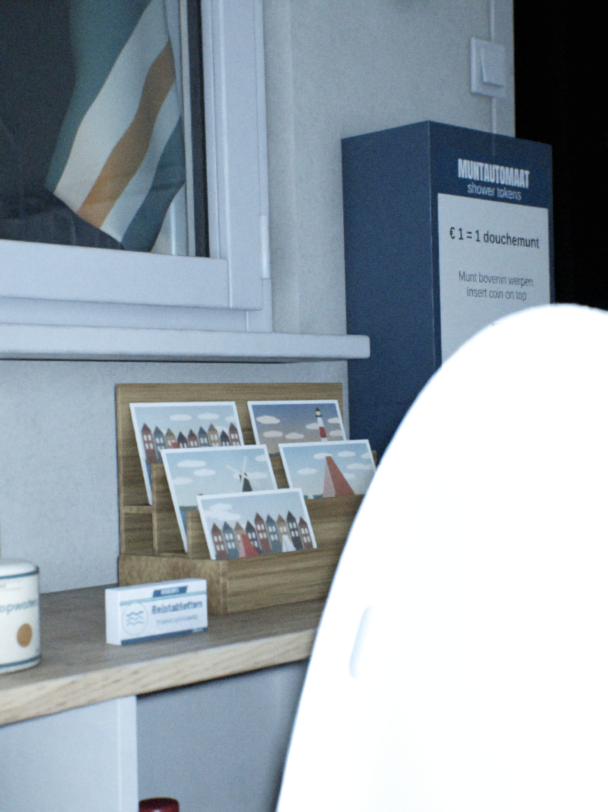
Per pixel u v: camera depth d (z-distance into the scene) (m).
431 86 2.091
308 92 1.900
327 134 1.926
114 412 1.650
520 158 1.986
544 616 0.601
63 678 1.042
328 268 1.922
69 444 1.603
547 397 0.618
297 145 1.883
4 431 1.541
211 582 1.349
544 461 0.616
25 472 1.559
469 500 0.675
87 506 1.619
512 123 2.221
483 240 1.920
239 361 1.790
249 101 1.853
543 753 0.591
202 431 1.517
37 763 1.187
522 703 0.610
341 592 0.768
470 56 2.156
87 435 1.621
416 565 0.719
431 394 0.709
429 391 0.707
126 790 1.119
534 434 0.622
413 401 1.865
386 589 0.748
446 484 0.698
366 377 1.920
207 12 1.837
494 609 0.641
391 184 1.883
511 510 0.637
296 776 0.779
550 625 0.596
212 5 1.831
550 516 0.606
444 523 0.696
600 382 0.583
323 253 1.916
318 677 0.776
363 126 1.980
